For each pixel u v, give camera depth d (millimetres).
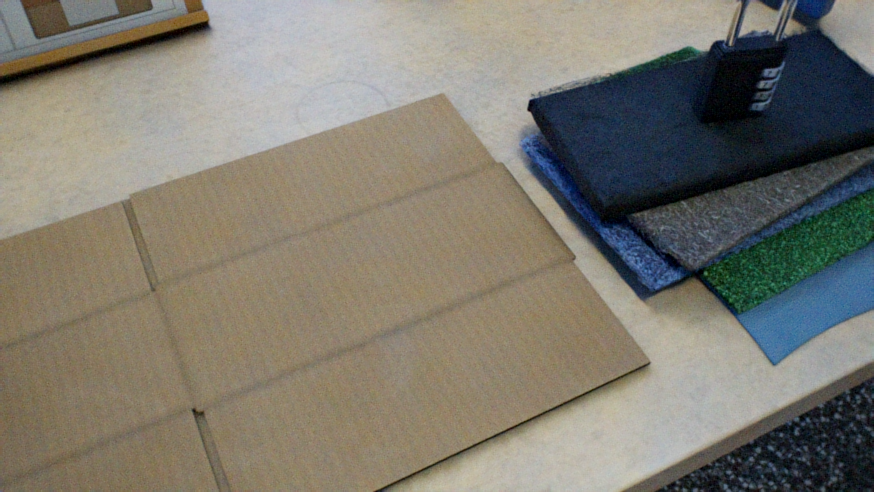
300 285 534
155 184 603
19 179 606
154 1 704
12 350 502
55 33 681
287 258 548
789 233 556
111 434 465
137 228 571
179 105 660
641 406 485
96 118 650
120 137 636
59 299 526
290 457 456
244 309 521
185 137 636
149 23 708
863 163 563
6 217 582
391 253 551
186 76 684
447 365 495
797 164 555
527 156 622
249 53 704
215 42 714
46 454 457
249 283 535
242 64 694
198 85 676
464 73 687
